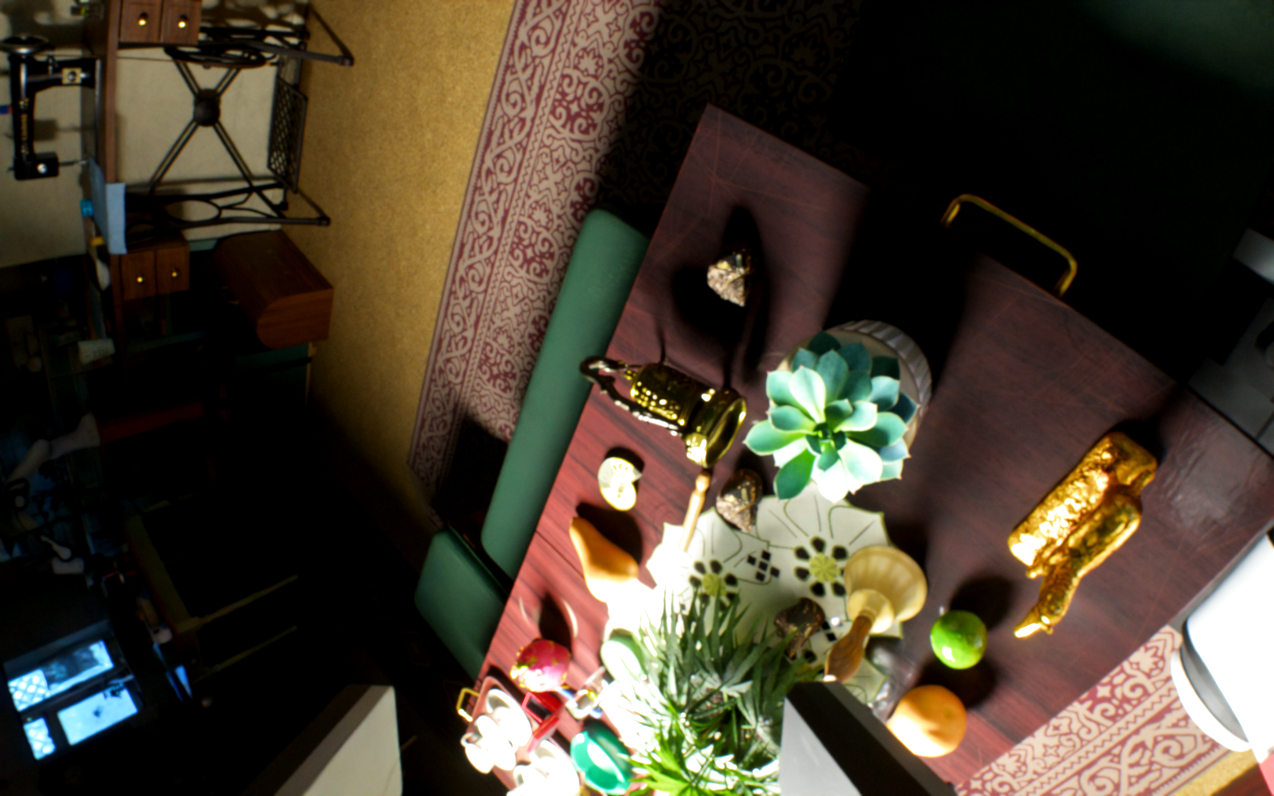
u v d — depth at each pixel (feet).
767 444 1.489
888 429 1.374
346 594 9.553
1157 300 2.616
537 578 2.957
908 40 1.918
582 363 1.995
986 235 3.065
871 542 1.860
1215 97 1.392
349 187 6.624
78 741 11.937
